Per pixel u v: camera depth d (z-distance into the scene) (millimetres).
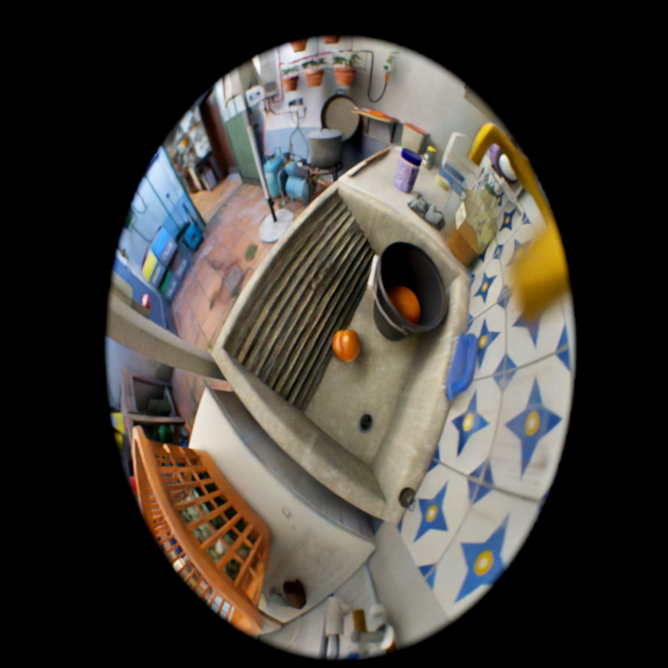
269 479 251
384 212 411
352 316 546
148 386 625
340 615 93
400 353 531
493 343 203
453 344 308
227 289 1271
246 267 1323
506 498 55
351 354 450
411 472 263
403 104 375
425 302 457
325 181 1353
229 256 1360
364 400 496
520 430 80
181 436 808
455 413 260
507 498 54
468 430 199
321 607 153
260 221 1466
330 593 176
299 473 344
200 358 248
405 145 561
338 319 520
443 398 296
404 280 503
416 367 473
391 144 710
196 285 1288
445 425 277
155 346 114
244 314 340
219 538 98
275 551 206
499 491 75
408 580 107
